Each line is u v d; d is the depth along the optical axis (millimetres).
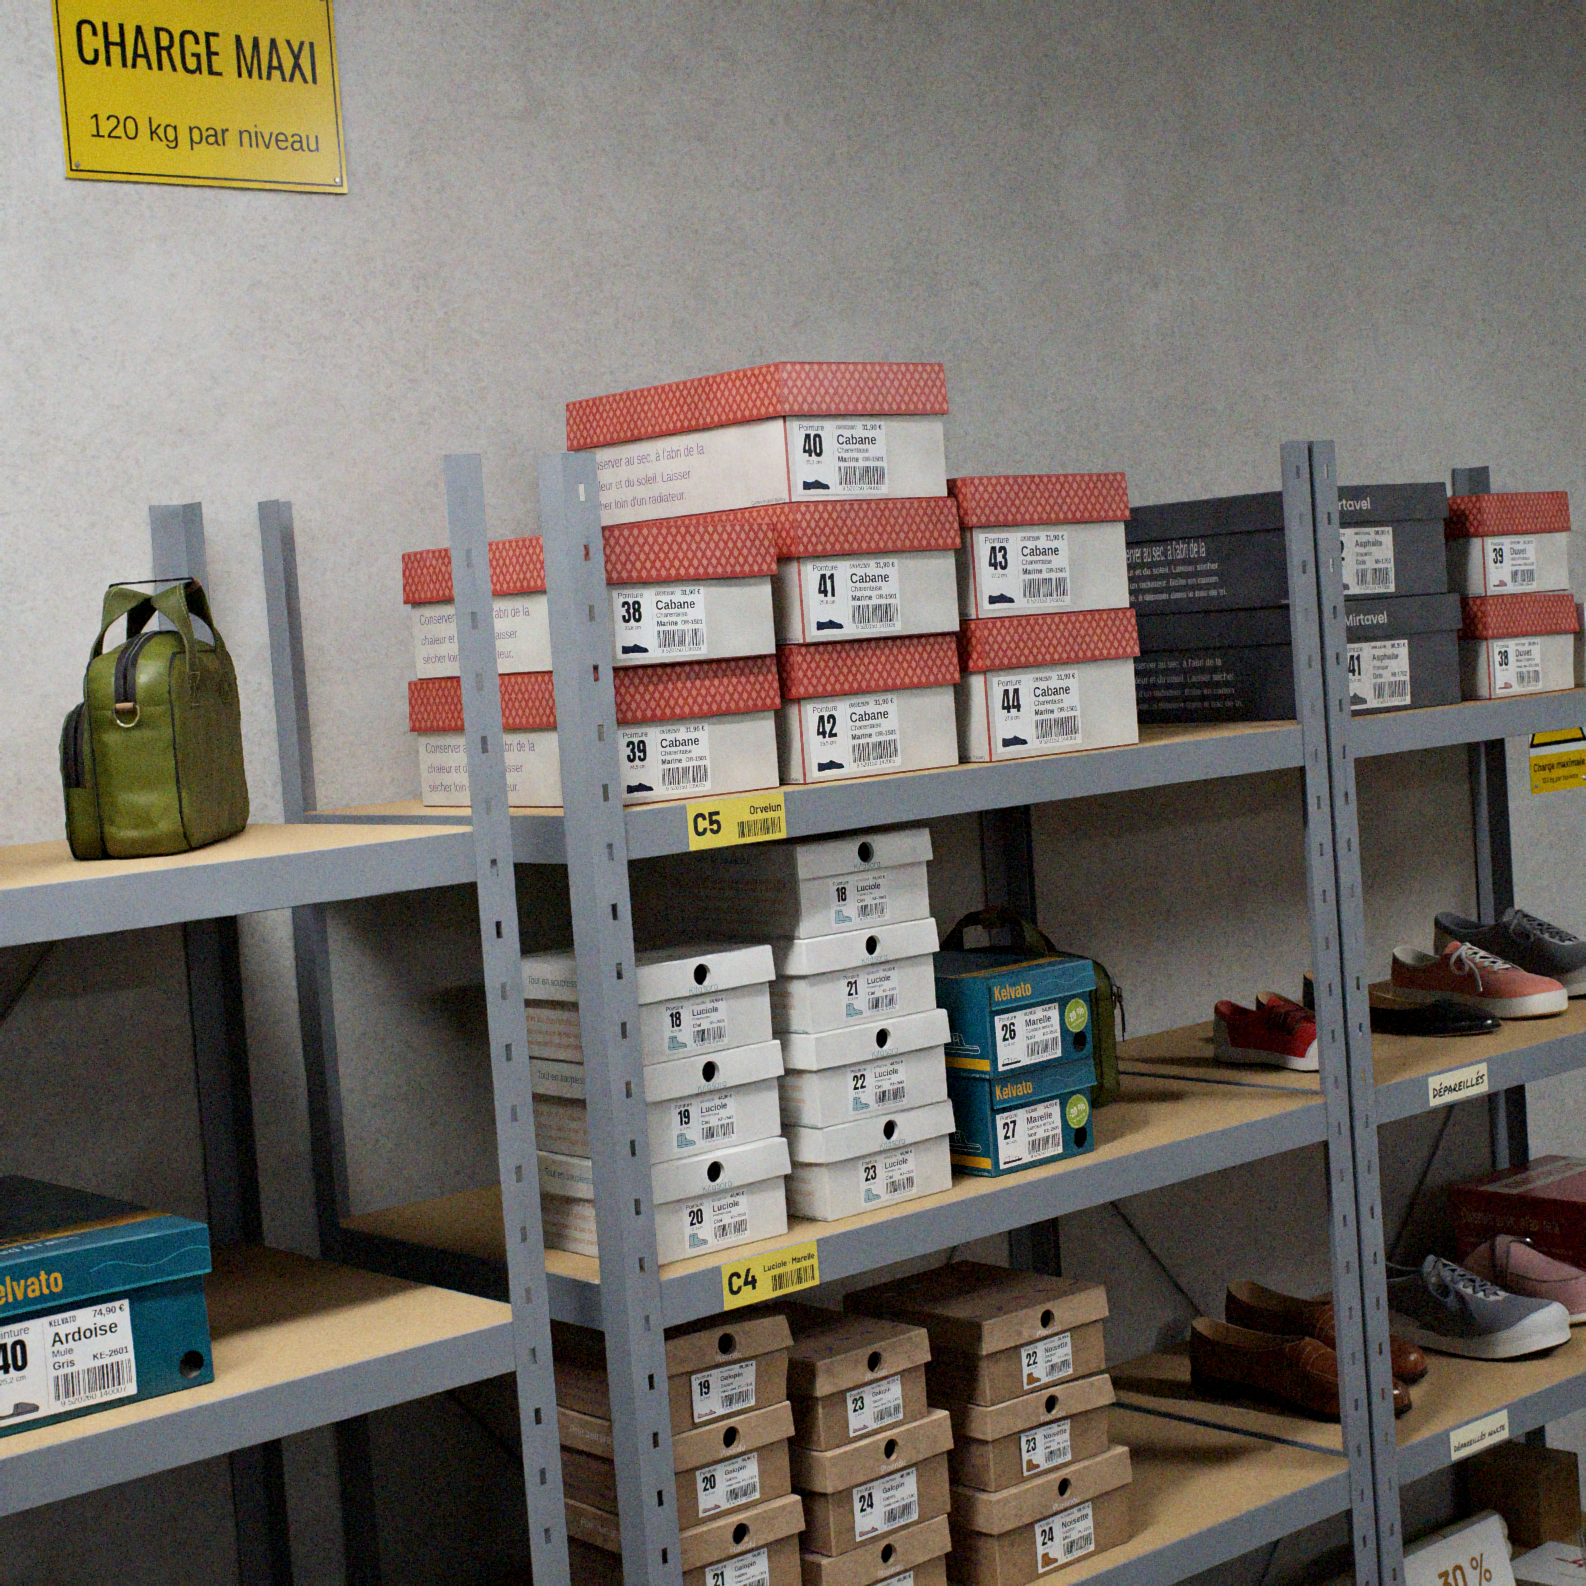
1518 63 4006
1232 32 3582
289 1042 2648
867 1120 2524
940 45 3232
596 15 2898
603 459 2669
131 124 2539
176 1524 2566
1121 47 3440
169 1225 2086
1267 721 3055
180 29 2572
